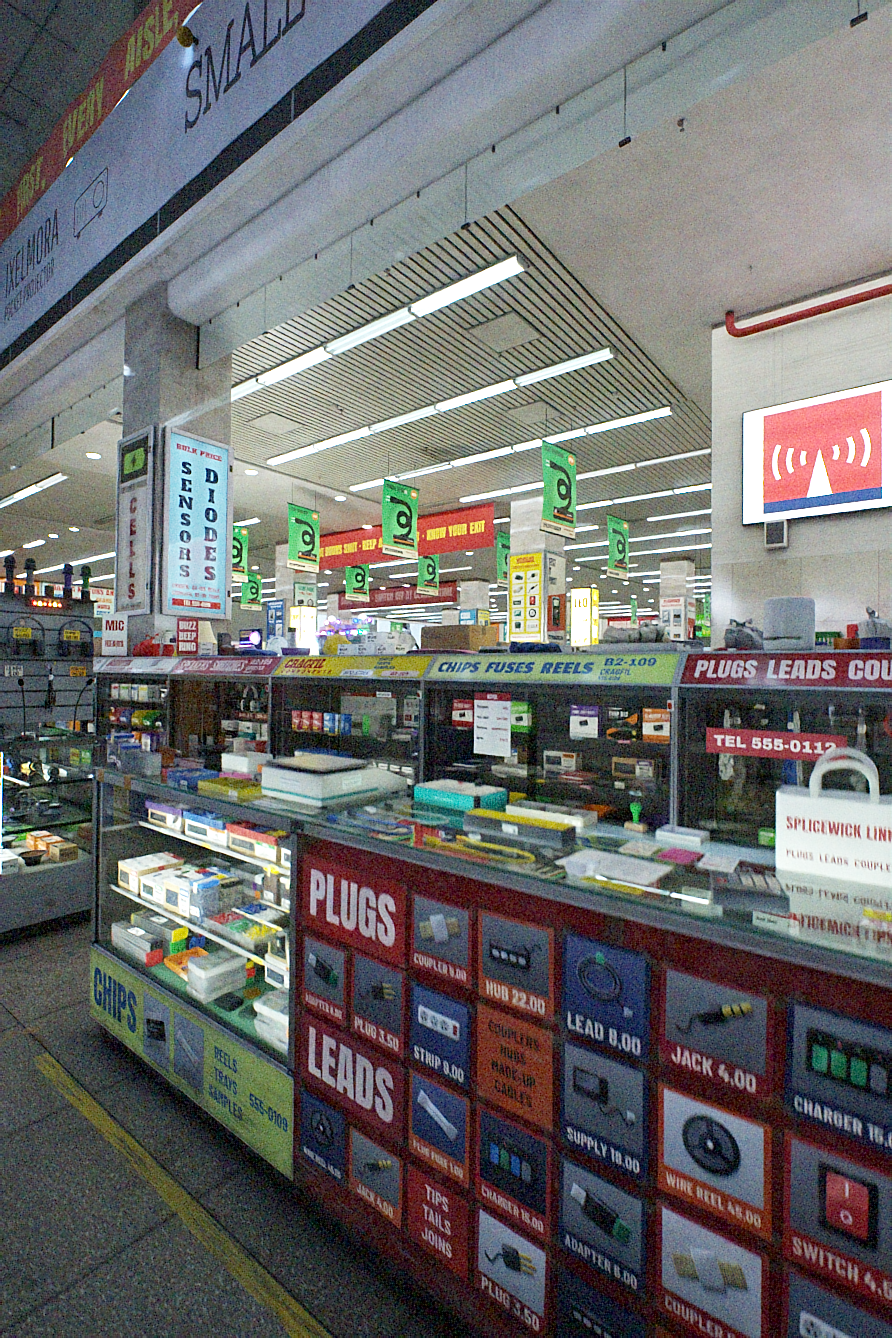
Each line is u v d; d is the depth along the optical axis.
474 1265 1.160
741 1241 0.878
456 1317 1.228
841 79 3.640
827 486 5.587
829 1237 0.811
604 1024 1.010
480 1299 1.152
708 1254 0.904
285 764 1.719
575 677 2.734
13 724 3.157
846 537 5.542
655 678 2.517
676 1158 0.935
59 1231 1.430
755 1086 0.870
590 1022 1.025
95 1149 1.680
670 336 6.509
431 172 4.455
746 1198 0.874
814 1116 0.825
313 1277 1.332
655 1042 0.960
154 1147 1.692
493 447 9.968
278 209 5.128
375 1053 1.328
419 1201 1.245
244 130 4.861
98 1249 1.387
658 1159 0.951
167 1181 1.579
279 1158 1.532
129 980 2.025
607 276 5.533
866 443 5.408
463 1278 1.173
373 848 1.348
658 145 4.135
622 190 4.533
